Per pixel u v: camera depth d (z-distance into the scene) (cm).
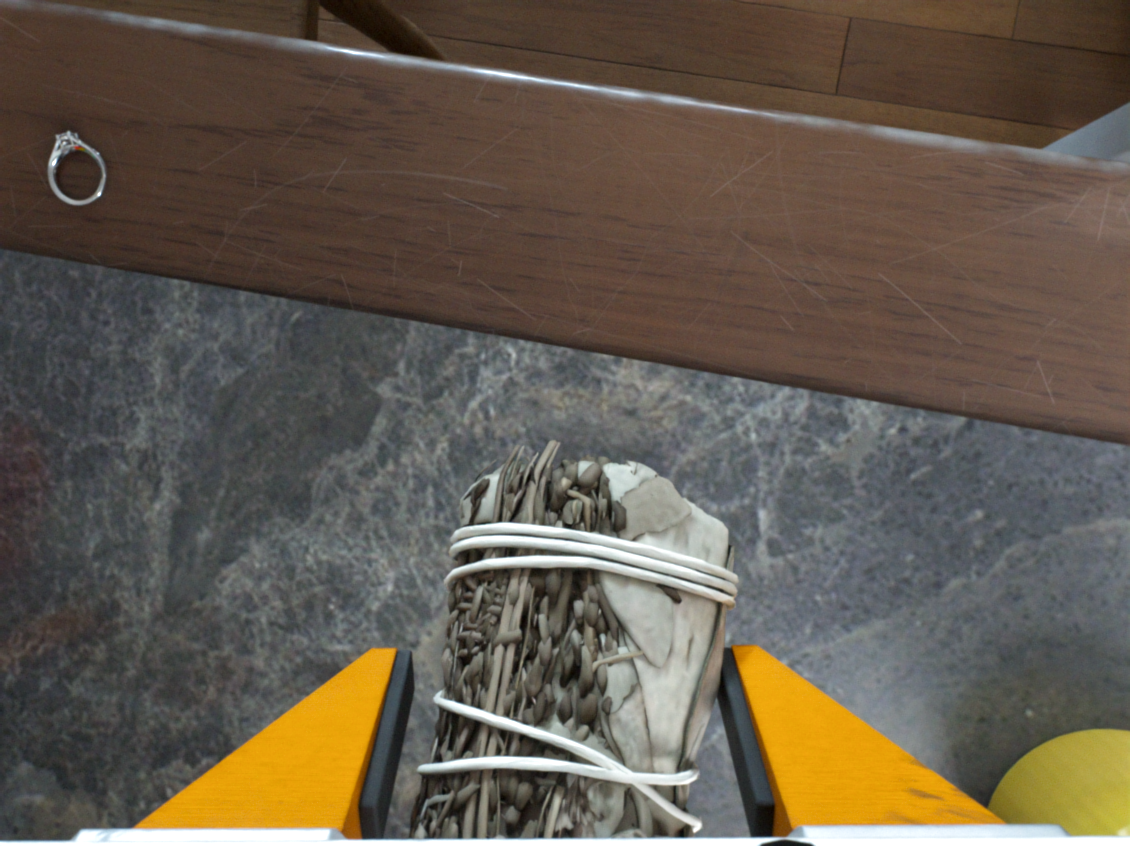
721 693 12.5
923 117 100.6
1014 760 30.6
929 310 30.5
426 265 32.0
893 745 10.7
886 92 100.9
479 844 7.1
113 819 33.9
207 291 32.5
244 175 32.5
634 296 31.4
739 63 102.2
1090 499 30.0
